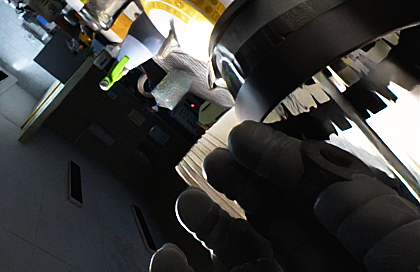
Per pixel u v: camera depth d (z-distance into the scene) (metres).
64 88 4.402
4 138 4.102
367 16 0.095
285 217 0.055
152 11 0.212
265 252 0.061
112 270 3.289
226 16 0.146
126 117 6.496
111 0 0.458
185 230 5.380
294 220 0.053
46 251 2.745
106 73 6.206
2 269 2.220
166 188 6.697
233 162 0.065
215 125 0.271
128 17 0.687
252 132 0.055
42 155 4.564
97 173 5.775
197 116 6.181
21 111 5.591
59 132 6.183
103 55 2.416
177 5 0.176
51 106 4.402
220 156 0.067
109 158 6.570
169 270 0.062
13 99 5.850
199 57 0.221
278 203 0.056
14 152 3.967
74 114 6.193
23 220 2.891
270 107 0.109
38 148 4.682
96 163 6.291
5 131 4.319
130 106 6.473
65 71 4.392
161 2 0.188
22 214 2.960
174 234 5.528
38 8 1.158
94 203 4.466
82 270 2.896
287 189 0.051
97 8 0.455
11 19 6.757
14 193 3.165
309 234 0.051
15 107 5.534
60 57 4.321
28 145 4.497
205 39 0.183
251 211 0.061
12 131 4.502
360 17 0.095
